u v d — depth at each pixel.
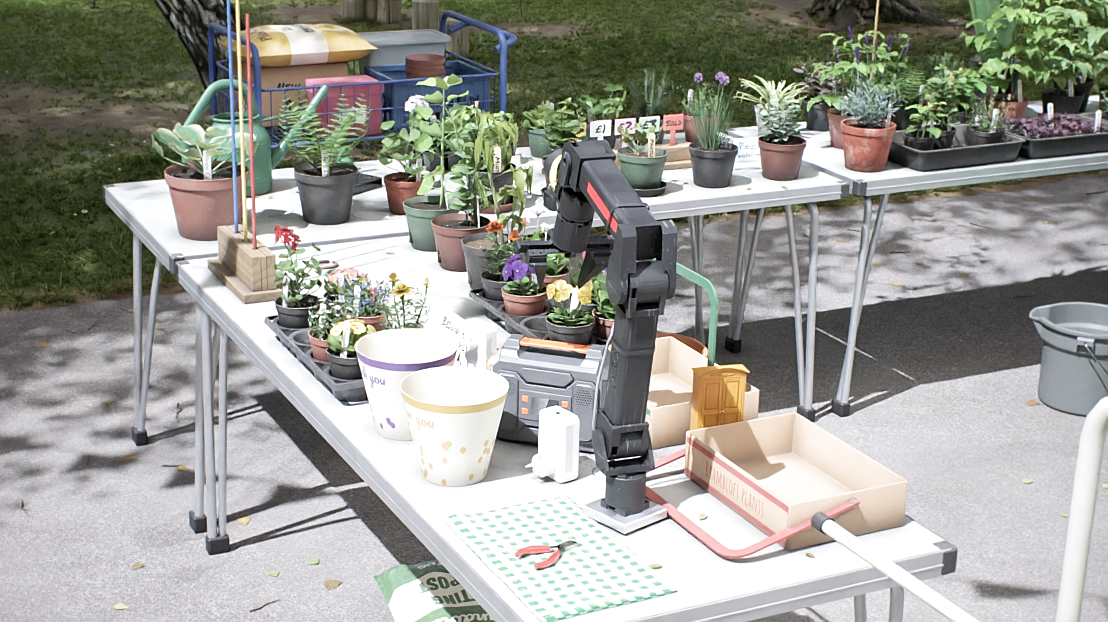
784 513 2.508
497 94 9.087
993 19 5.140
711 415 2.814
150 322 4.489
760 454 2.821
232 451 4.555
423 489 2.690
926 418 4.891
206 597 3.792
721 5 12.258
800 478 2.751
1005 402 5.024
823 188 4.570
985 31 5.386
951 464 4.585
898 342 5.502
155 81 9.203
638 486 2.563
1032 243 6.625
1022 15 5.056
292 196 4.340
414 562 3.783
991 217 6.973
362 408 3.003
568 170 2.593
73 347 5.281
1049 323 4.911
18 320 5.505
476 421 2.647
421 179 4.239
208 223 3.927
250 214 4.172
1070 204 7.198
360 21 11.196
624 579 2.412
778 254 6.405
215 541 3.976
